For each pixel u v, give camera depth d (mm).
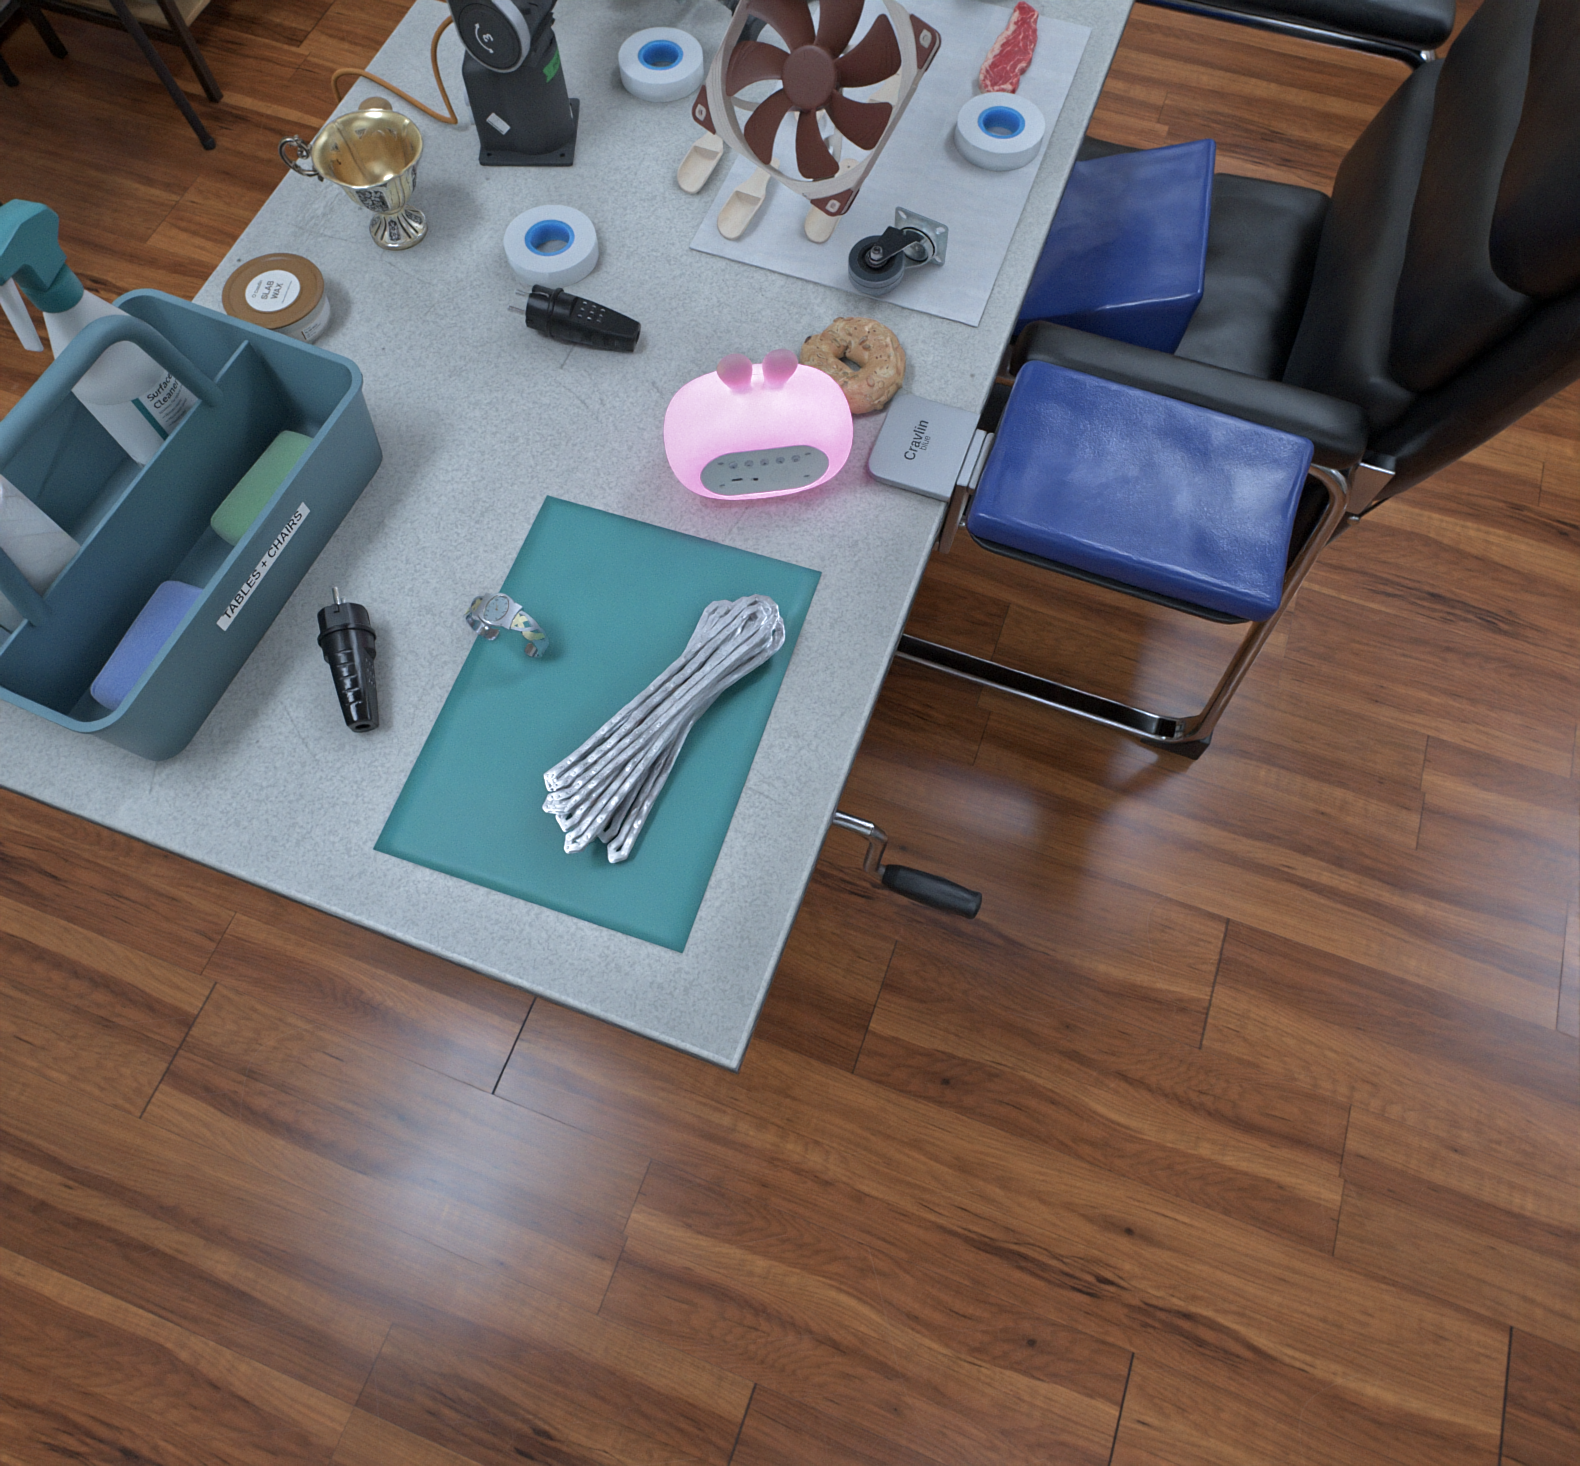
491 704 793
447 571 838
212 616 742
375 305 942
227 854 753
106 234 1973
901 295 937
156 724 734
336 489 823
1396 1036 1411
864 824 833
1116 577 797
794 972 1451
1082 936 1465
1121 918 1474
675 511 857
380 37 2170
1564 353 853
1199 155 1179
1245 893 1485
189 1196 1353
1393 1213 1331
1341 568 1680
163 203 2002
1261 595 768
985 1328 1288
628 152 1010
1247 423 824
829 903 1487
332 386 829
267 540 766
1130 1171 1352
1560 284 827
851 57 762
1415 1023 1417
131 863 1519
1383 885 1488
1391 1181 1345
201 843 757
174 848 756
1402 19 1155
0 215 661
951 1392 1264
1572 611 1647
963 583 1676
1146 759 1562
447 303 942
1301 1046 1407
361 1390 1271
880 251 906
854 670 802
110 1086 1405
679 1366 1277
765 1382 1270
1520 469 1747
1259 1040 1411
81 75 2134
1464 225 916
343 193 993
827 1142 1370
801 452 799
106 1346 1292
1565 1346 1276
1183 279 1113
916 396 884
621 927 730
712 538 847
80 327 722
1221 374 963
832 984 1445
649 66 1026
